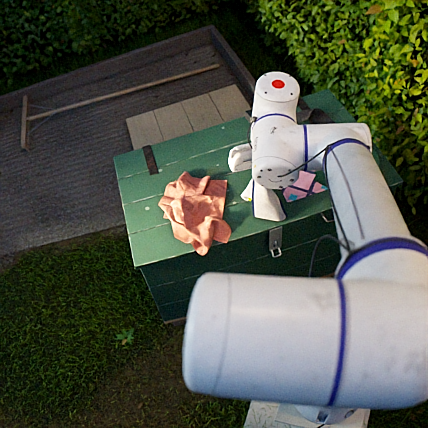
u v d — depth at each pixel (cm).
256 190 113.2
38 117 284.2
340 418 77.0
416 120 124.6
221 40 263.2
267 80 89.1
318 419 81.2
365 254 39.7
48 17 318.1
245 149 103.5
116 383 146.7
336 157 67.3
